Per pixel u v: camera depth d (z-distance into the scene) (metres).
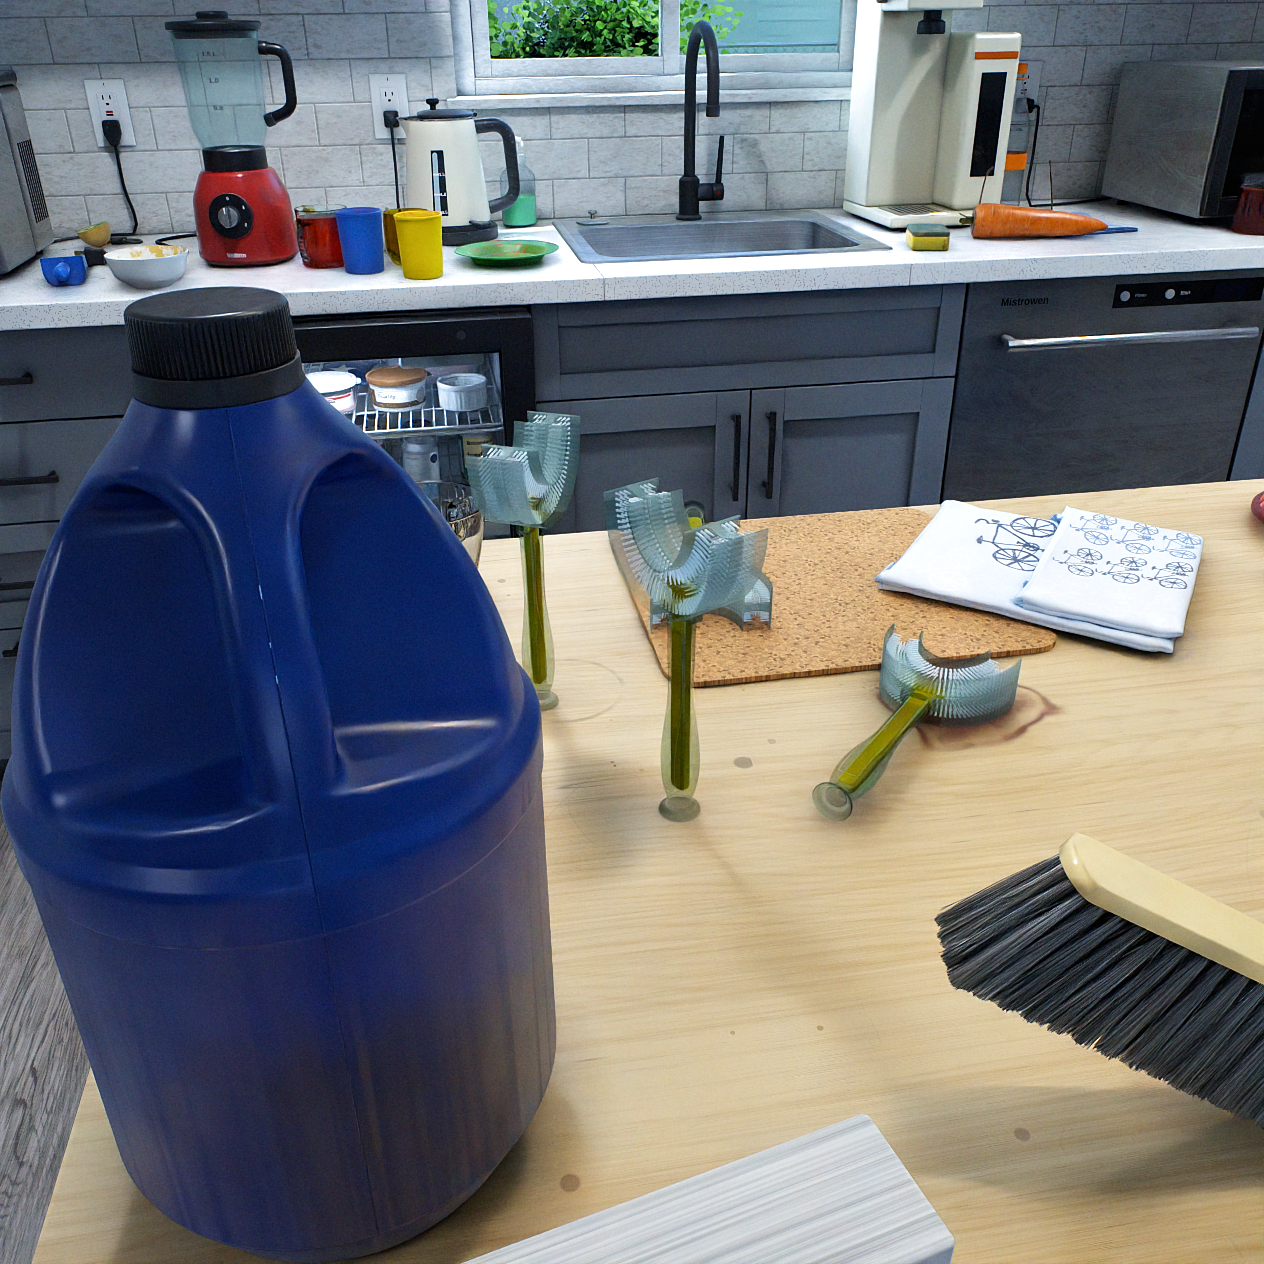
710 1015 0.472
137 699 0.302
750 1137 0.420
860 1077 0.444
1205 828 0.576
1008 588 0.790
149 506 0.302
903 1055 0.453
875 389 2.036
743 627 0.763
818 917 0.523
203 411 0.282
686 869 0.553
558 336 1.903
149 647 0.305
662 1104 0.434
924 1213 0.254
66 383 1.797
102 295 1.754
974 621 0.767
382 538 0.325
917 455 2.111
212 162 1.888
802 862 0.557
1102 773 0.619
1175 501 0.962
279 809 0.282
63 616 0.301
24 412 1.806
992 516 0.906
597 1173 0.408
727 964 0.497
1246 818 0.583
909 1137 0.420
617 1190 0.402
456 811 0.307
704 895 0.537
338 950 0.299
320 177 2.270
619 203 2.390
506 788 0.322
